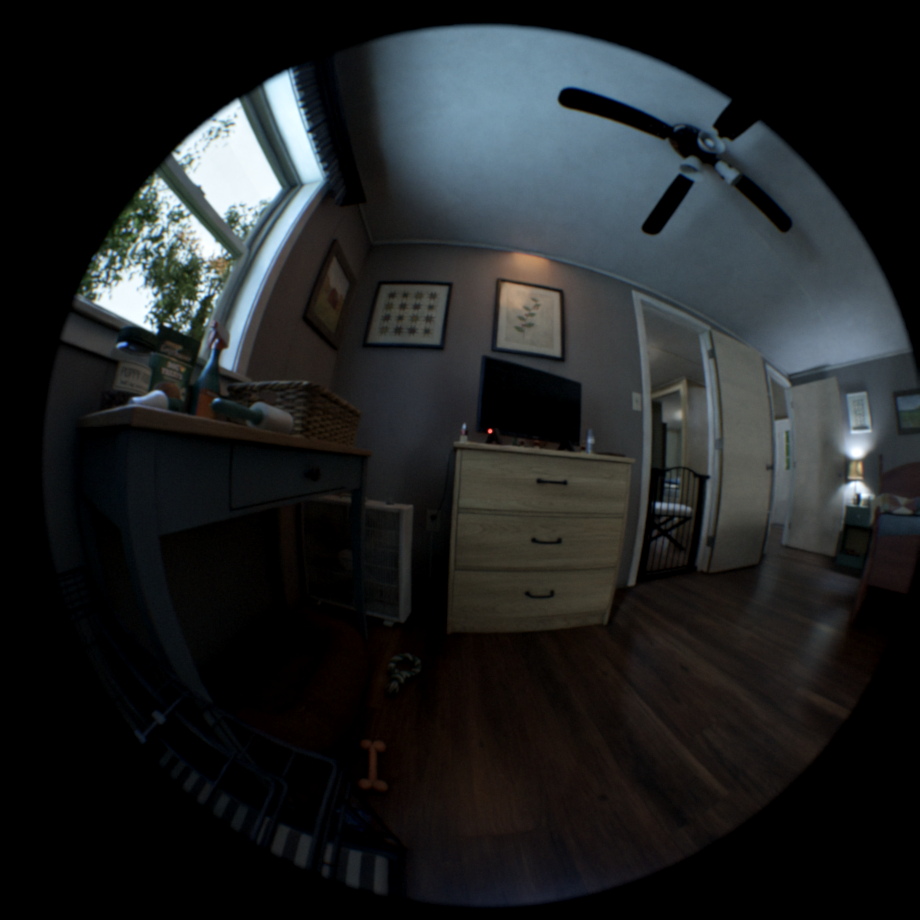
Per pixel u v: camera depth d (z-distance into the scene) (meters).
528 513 1.055
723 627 0.844
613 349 1.523
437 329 1.395
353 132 0.439
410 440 1.390
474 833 0.163
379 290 1.347
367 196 0.927
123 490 0.086
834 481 1.193
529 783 0.315
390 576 1.028
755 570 1.435
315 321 0.972
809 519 1.539
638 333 1.546
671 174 0.538
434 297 1.393
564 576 1.067
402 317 1.374
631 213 0.928
